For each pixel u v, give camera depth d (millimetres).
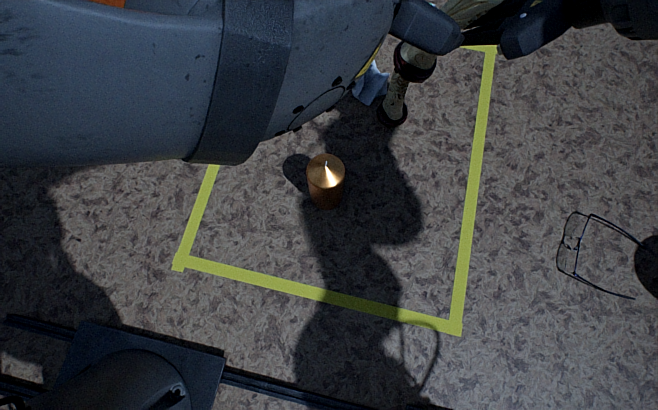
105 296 700
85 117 97
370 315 688
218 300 697
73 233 736
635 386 651
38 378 659
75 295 701
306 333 679
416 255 720
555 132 796
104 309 693
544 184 762
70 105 93
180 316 689
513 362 663
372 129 801
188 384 631
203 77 105
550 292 699
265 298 698
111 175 772
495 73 841
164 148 123
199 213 747
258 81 111
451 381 655
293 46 115
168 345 650
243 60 105
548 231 733
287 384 655
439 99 822
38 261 720
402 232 734
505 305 692
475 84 832
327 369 661
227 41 100
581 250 722
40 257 723
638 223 737
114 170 775
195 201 755
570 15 332
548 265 714
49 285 707
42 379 659
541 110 812
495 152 783
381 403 645
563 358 665
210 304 695
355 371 660
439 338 676
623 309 689
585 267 712
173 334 680
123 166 778
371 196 756
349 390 651
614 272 709
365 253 722
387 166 775
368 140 793
